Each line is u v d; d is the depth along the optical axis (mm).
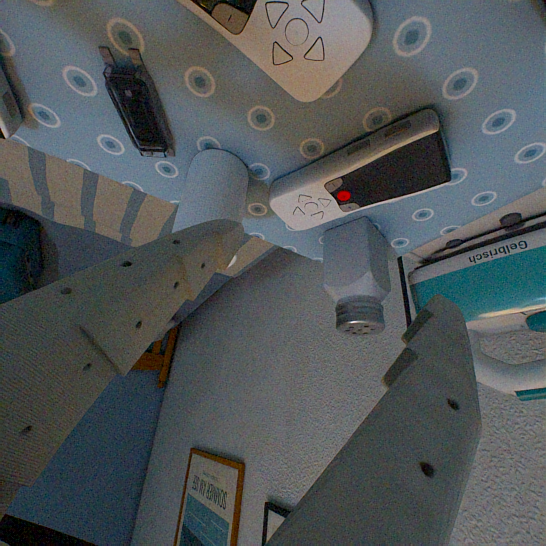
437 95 171
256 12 126
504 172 216
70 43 160
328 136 200
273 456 836
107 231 995
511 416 409
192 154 221
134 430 1981
